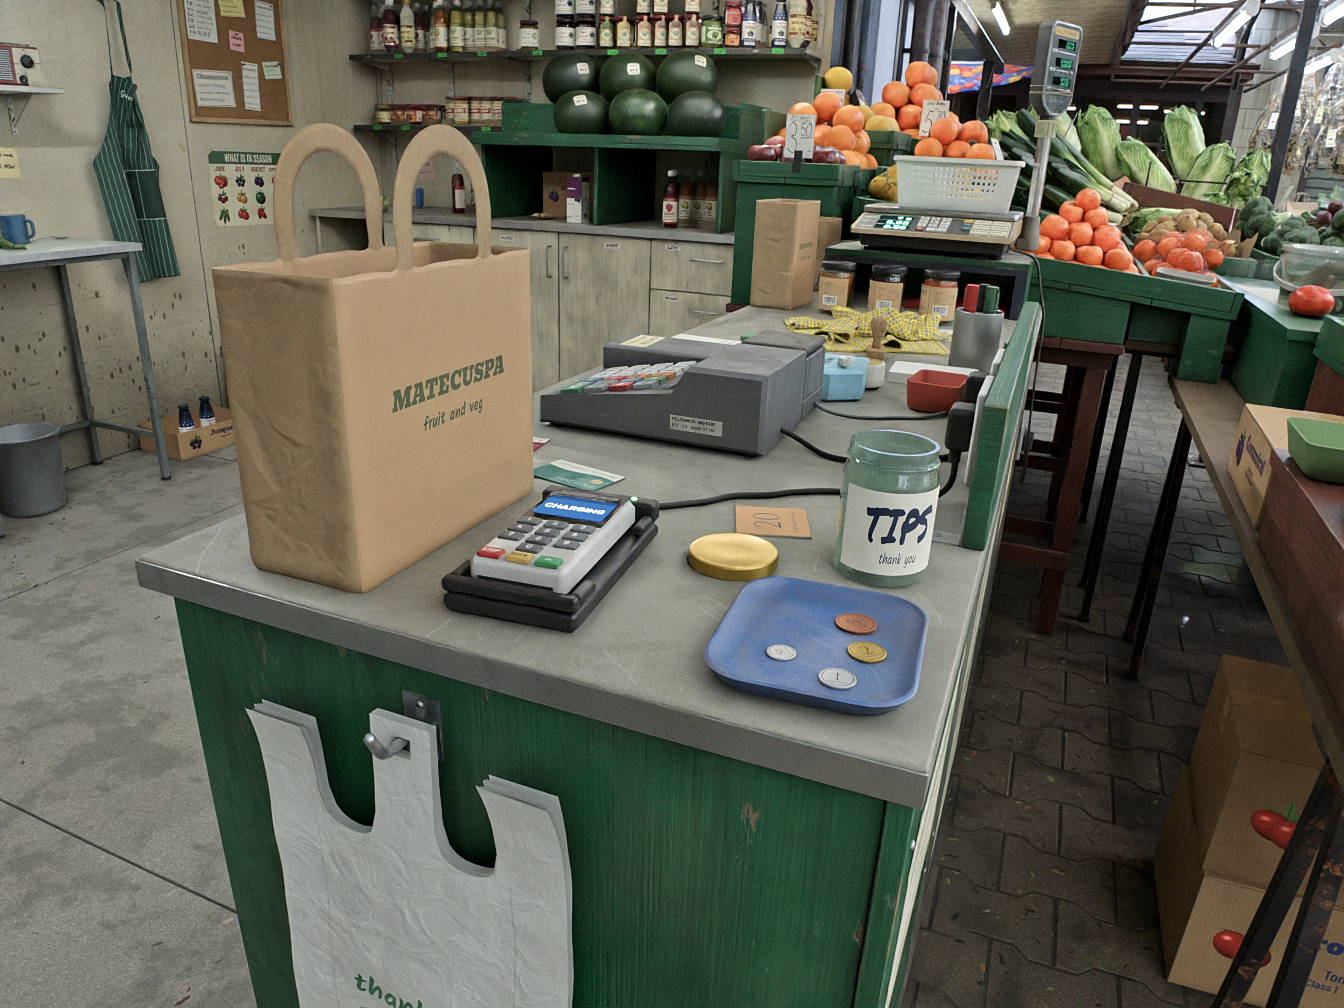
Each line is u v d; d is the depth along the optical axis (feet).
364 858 2.183
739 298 8.252
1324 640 2.879
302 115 13.623
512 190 13.368
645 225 12.687
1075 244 7.501
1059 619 8.399
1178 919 4.611
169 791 5.703
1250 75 29.325
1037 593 8.900
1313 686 2.802
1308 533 3.238
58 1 9.982
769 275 6.329
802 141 7.586
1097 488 11.944
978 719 6.830
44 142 10.164
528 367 2.636
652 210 13.813
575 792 1.971
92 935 4.610
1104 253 7.565
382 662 2.075
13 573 8.464
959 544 2.512
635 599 2.147
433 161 15.148
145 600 8.079
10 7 9.519
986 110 27.652
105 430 11.563
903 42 13.948
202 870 5.088
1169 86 32.117
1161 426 15.070
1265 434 4.178
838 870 1.764
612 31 12.577
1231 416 6.020
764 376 3.051
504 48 13.768
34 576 8.425
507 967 2.110
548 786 1.997
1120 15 20.695
